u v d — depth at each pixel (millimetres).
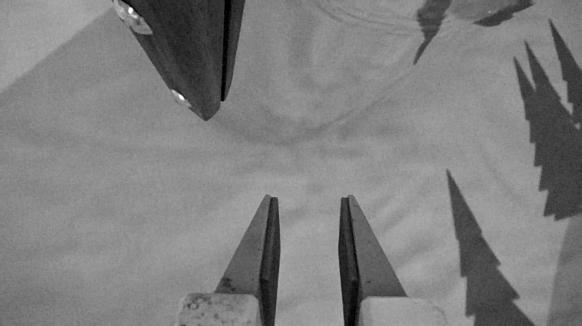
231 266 85
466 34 120
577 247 291
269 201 106
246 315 70
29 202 210
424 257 258
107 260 212
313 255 240
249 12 117
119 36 246
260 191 243
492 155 294
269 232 97
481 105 304
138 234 219
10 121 218
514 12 116
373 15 103
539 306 270
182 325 69
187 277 219
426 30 110
